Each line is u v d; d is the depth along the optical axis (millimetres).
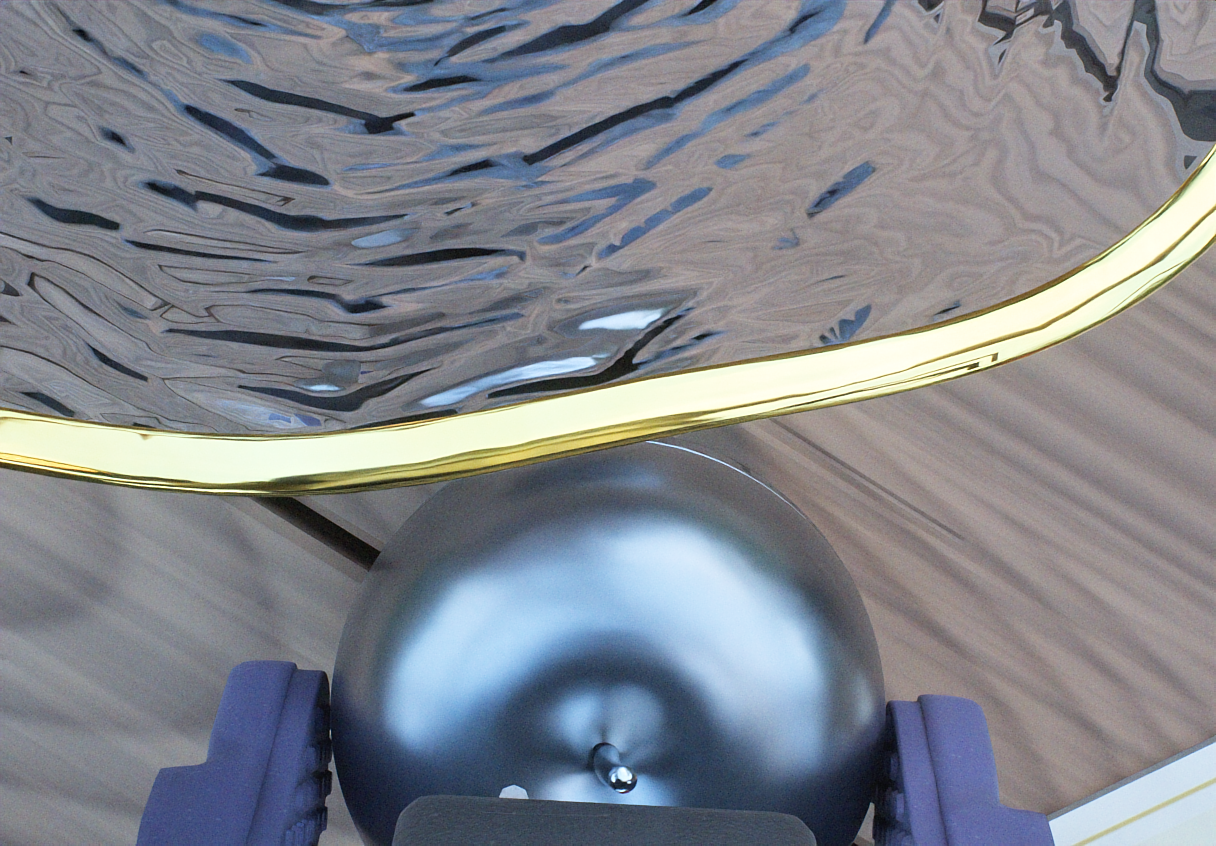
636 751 273
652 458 281
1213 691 330
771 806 273
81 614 331
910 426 325
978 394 324
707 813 201
